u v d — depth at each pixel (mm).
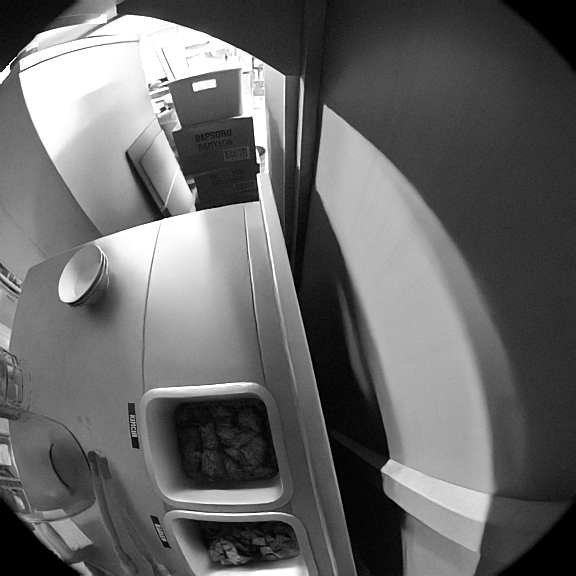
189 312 275
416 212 148
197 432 241
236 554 124
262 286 296
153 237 339
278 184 575
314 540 133
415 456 162
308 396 176
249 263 316
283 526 176
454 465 104
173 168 1003
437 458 127
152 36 2169
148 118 711
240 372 240
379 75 124
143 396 213
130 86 480
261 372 241
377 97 142
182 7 86
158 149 817
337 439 414
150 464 170
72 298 242
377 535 217
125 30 1161
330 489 133
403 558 108
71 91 200
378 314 242
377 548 200
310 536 137
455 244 115
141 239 338
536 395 52
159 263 312
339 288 371
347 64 158
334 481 137
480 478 72
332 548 95
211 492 184
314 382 182
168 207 929
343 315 370
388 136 151
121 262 314
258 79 2756
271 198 295
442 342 138
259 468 223
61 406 183
